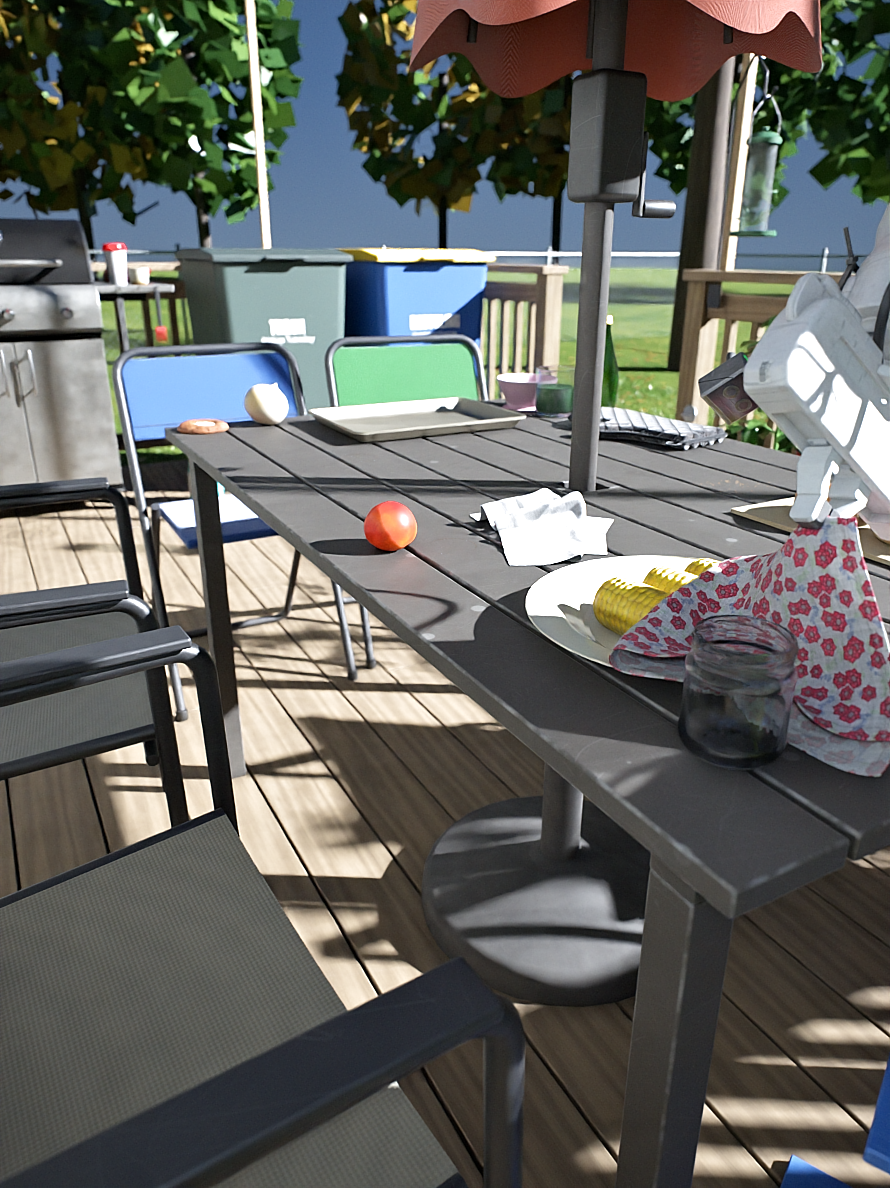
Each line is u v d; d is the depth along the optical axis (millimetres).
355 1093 413
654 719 597
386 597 805
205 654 914
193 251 3662
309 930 1388
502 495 1145
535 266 3932
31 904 850
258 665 2273
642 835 497
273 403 1559
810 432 562
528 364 4209
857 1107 1105
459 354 2390
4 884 1484
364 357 2294
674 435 1413
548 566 887
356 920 1409
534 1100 1111
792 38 1033
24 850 1568
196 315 3913
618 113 1003
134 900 852
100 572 2923
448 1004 456
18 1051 709
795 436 566
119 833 1616
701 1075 583
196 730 1965
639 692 634
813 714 552
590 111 1005
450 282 3980
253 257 3501
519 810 1582
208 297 3657
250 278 3544
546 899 1345
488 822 1548
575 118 1030
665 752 558
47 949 802
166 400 2036
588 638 677
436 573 866
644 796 513
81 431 3431
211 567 1612
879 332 566
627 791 517
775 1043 1200
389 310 3888
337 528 1005
